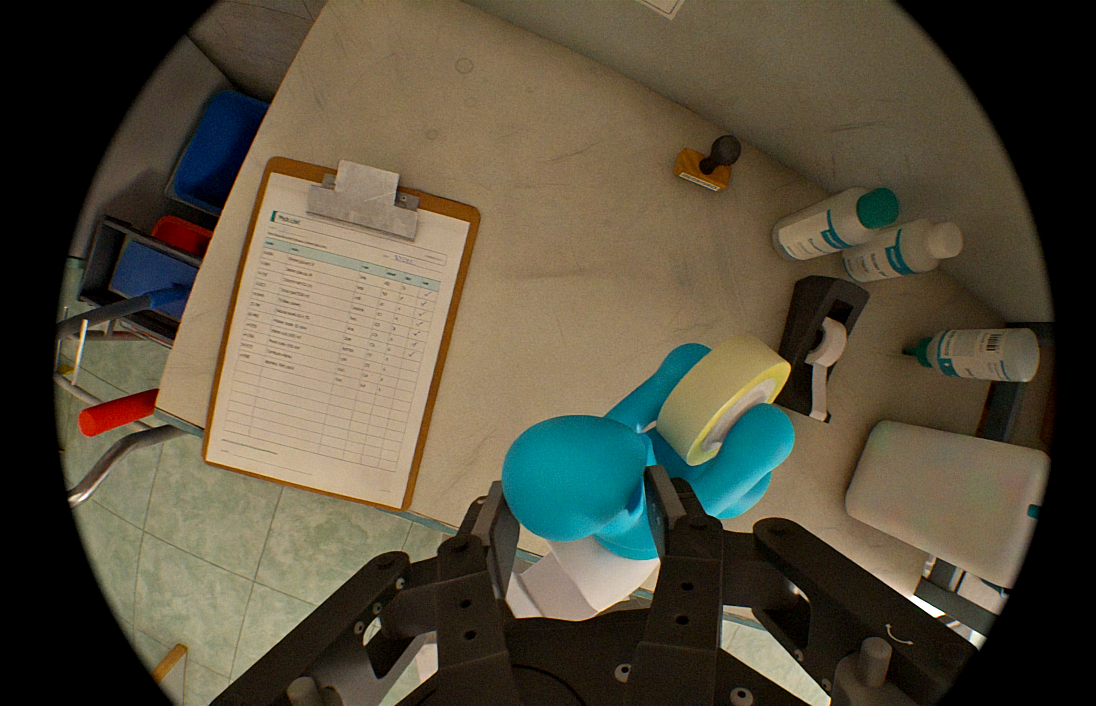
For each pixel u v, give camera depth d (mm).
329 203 413
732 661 69
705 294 485
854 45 298
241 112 901
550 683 70
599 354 472
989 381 559
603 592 205
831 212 449
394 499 445
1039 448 542
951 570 531
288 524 1250
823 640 81
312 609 1273
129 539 1174
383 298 433
